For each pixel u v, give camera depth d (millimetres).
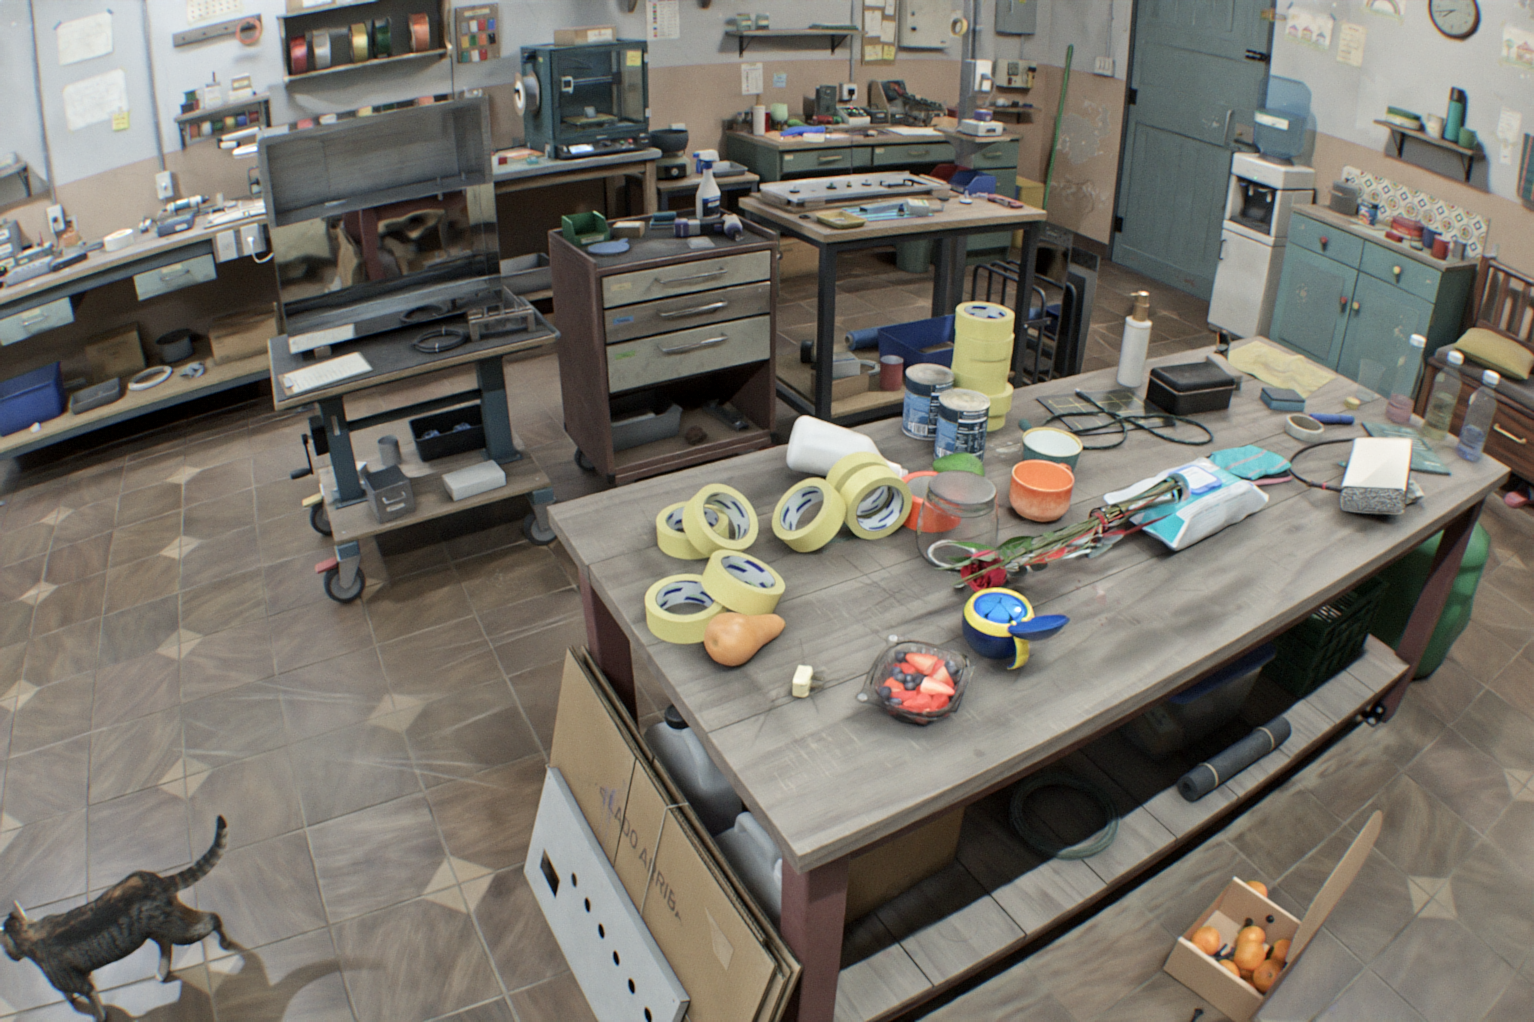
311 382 2232
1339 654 2064
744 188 4663
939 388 1709
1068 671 1230
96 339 3372
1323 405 1994
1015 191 5390
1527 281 3155
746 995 1214
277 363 2365
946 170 3399
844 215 2884
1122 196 5278
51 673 2240
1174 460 1730
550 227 4472
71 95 2914
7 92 2724
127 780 1944
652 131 4284
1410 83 3415
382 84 3687
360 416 3600
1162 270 5203
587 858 1595
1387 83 3523
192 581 2646
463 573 2715
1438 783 2001
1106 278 5229
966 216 2982
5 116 2771
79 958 1316
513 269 4181
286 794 1969
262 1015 1490
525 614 2562
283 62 3283
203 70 3211
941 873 1632
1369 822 1411
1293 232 3875
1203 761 1846
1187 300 4996
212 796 1939
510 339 2441
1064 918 1608
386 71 3665
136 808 1875
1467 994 1492
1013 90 5387
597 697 1574
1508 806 1912
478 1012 1564
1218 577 1411
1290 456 1767
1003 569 1277
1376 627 2325
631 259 2575
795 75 4681
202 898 1696
